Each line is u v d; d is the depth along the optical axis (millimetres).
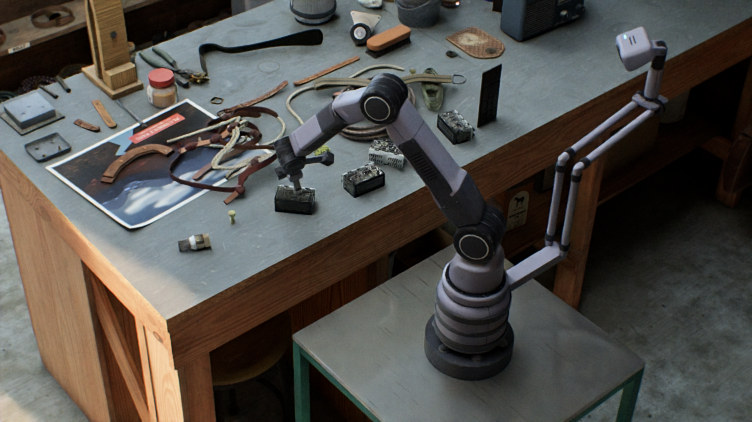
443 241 3597
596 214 4336
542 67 3342
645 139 4084
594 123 3334
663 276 4075
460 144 3038
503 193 3650
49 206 2892
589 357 2626
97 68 3179
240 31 3459
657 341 3826
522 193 3681
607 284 4036
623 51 2471
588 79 3298
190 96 3184
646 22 3558
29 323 3823
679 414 3582
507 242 3737
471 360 2547
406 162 2971
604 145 2485
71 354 3361
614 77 3309
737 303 3977
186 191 2856
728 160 3877
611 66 3355
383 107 2266
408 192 2875
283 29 3474
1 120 3074
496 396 2528
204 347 2675
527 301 2764
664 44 2485
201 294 2573
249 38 3429
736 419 3572
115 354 3088
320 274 2829
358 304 2742
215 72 3281
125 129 3053
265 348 2981
